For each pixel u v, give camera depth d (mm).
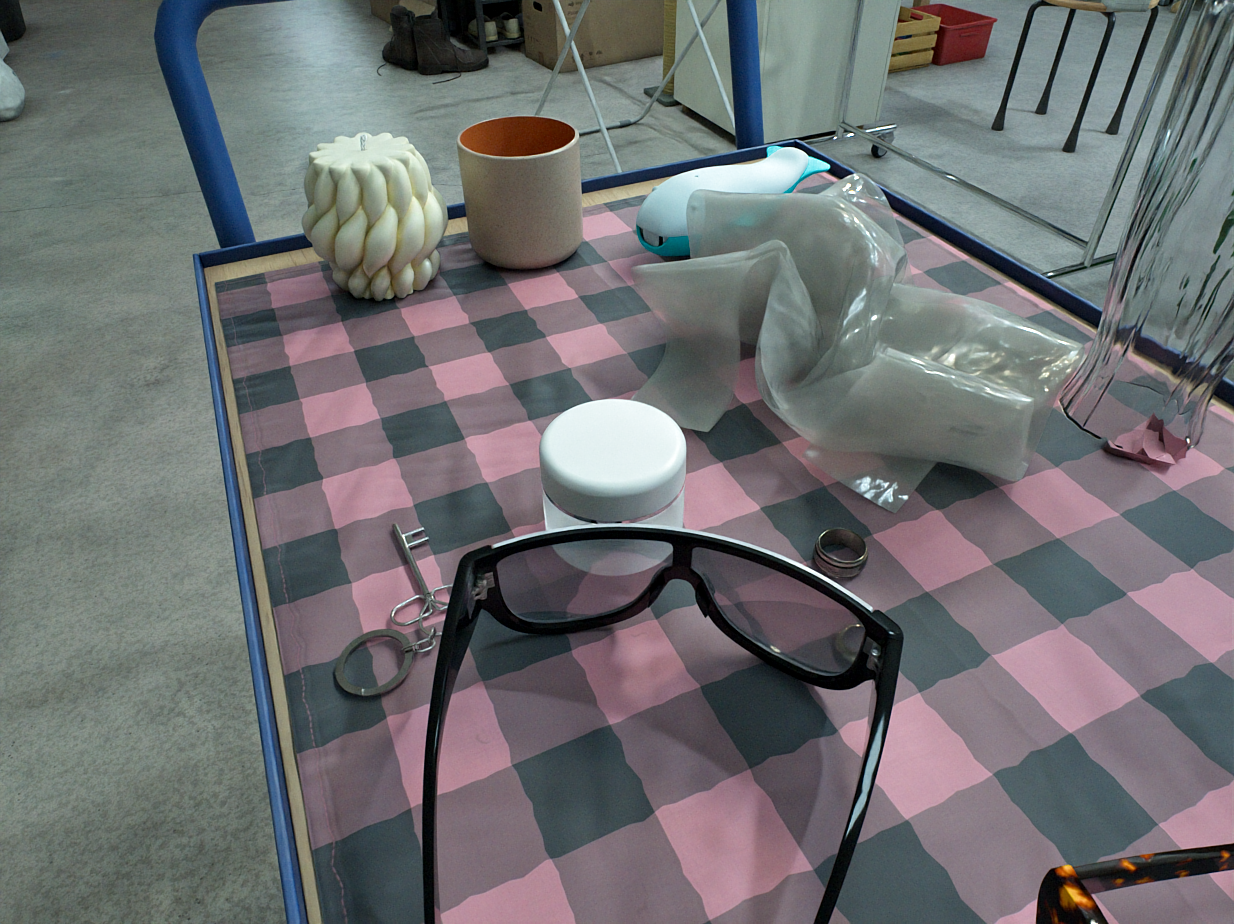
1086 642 324
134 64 3839
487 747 293
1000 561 357
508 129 569
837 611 280
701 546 291
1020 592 343
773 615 301
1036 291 535
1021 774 282
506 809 276
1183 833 266
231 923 994
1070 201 2542
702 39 2602
